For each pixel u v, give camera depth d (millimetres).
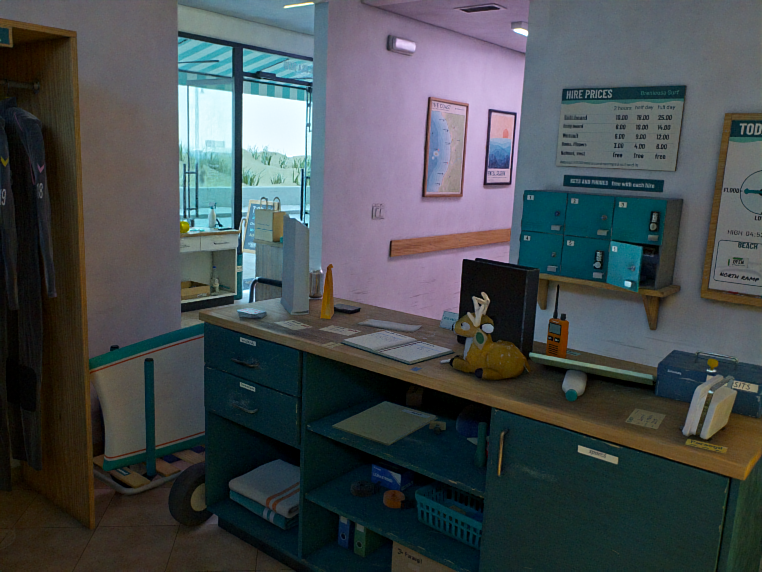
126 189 3332
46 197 2435
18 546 2638
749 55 3058
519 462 1813
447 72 5244
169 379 2940
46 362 2838
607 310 3611
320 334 2377
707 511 1523
